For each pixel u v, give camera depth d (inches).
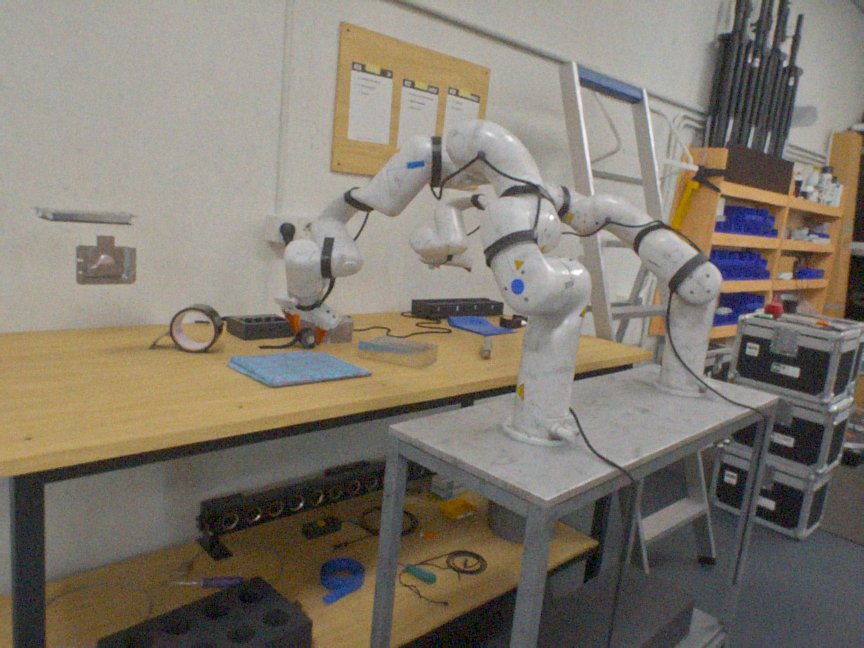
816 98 165.01
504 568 69.36
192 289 64.30
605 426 48.07
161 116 59.09
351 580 62.80
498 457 39.96
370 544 71.40
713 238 123.82
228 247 65.98
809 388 96.89
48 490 58.93
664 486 115.40
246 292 68.33
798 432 98.70
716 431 52.02
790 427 99.47
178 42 58.81
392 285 81.78
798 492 99.23
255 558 66.48
